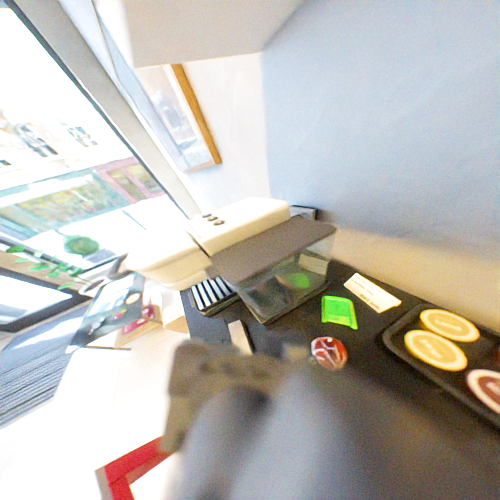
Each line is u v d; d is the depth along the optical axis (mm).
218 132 429
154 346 1139
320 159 249
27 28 800
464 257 189
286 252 167
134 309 1011
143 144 1230
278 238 197
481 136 127
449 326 199
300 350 126
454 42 111
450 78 121
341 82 170
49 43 815
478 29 103
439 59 119
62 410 934
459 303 231
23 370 1258
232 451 62
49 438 834
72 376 1105
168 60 175
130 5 112
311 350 239
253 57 225
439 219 184
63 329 1559
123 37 139
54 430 859
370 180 213
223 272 166
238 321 290
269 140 306
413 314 229
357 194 241
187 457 66
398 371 196
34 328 1698
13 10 759
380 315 255
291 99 223
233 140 400
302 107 218
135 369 1031
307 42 170
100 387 991
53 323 1687
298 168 296
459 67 116
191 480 56
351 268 353
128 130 1144
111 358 1147
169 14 126
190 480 56
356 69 156
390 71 141
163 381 926
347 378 53
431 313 216
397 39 127
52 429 865
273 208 224
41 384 1110
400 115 153
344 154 217
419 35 119
